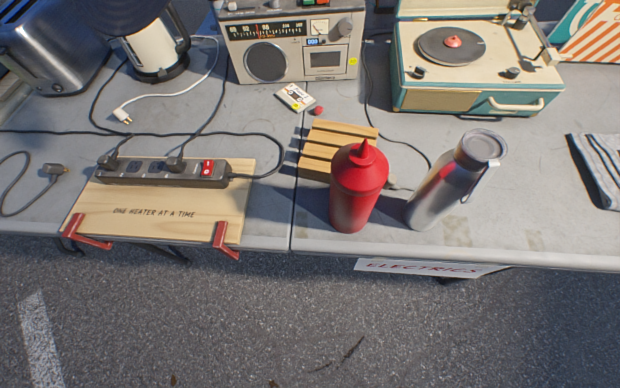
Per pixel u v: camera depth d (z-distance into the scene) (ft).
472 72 1.737
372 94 2.138
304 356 3.242
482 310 3.327
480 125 1.878
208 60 2.596
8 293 3.997
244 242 1.580
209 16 3.570
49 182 1.956
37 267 4.176
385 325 3.338
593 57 2.034
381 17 2.652
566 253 1.384
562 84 1.614
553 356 3.032
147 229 1.624
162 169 1.713
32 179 1.985
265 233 1.595
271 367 3.212
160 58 2.327
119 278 3.963
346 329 3.355
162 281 3.883
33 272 4.138
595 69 2.063
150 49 2.240
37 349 3.556
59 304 3.842
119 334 3.558
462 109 1.860
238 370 3.226
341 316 3.438
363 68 2.320
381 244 1.498
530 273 3.501
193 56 2.658
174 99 2.329
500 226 1.488
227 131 2.064
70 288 3.951
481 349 3.121
